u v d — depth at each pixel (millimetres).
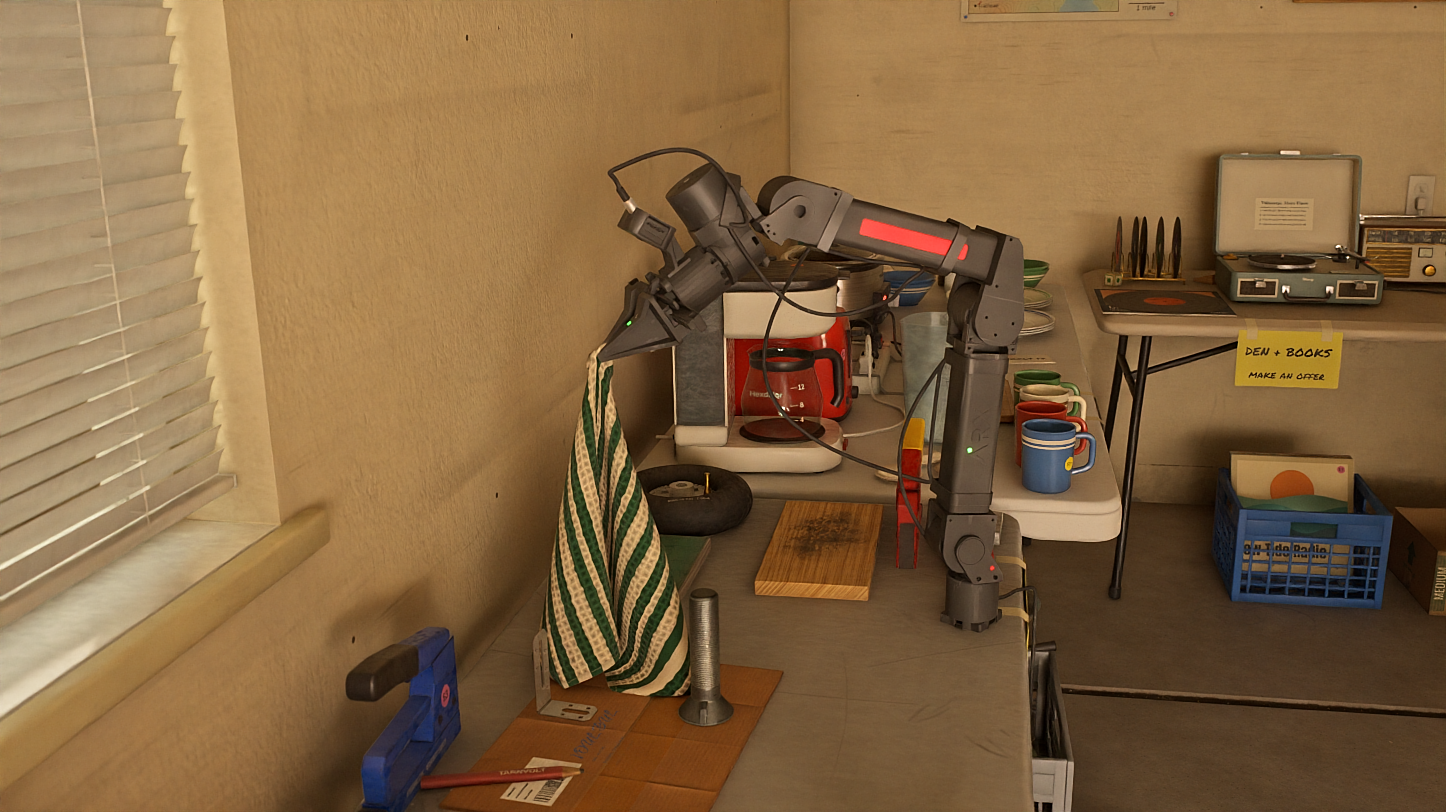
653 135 2407
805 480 2075
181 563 1081
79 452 971
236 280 1111
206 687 1061
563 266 1924
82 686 875
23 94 899
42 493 930
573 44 1930
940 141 3953
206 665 1060
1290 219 3578
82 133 952
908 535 1709
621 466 1372
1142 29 3757
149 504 1058
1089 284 3698
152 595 1018
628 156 2246
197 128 1081
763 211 1389
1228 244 3615
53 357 932
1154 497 4114
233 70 1066
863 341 2999
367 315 1318
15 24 886
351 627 1308
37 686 873
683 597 1649
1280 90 3727
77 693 869
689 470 1963
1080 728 2787
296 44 1162
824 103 3990
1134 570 3601
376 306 1337
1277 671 3012
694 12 2696
